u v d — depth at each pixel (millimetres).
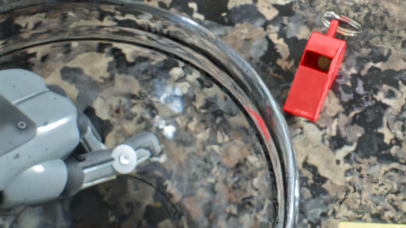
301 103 540
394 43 574
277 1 583
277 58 565
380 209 526
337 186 531
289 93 541
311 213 523
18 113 358
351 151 541
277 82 558
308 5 583
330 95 556
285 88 557
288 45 570
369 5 585
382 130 548
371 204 527
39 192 360
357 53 570
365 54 570
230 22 575
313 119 537
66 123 368
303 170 534
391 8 585
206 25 573
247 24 575
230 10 578
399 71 566
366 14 582
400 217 525
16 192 354
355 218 523
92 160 381
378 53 571
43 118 362
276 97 554
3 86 367
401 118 552
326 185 531
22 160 352
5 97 363
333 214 524
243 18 576
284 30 574
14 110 358
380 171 537
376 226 412
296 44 570
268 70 561
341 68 565
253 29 573
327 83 541
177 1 579
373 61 568
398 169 538
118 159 388
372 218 524
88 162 380
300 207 525
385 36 576
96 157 383
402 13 584
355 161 538
